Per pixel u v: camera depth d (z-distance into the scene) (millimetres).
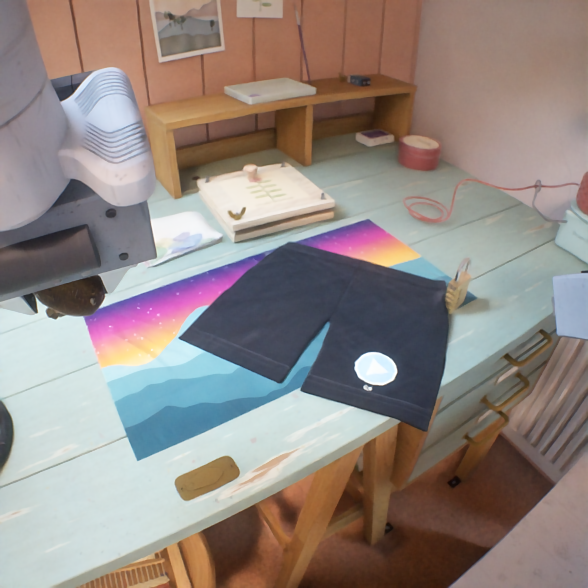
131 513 383
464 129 1102
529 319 592
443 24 1017
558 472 1043
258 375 516
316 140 1098
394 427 654
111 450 434
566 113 837
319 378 508
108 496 394
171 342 555
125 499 393
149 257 281
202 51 846
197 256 700
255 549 1075
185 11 782
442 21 1016
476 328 578
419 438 670
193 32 815
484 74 980
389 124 1105
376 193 873
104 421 461
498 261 700
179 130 929
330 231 758
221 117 796
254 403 485
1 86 140
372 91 937
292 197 773
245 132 1016
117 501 391
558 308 288
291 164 977
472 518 1125
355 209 820
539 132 914
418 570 1022
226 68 901
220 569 1031
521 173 1000
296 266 672
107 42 744
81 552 349
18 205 182
